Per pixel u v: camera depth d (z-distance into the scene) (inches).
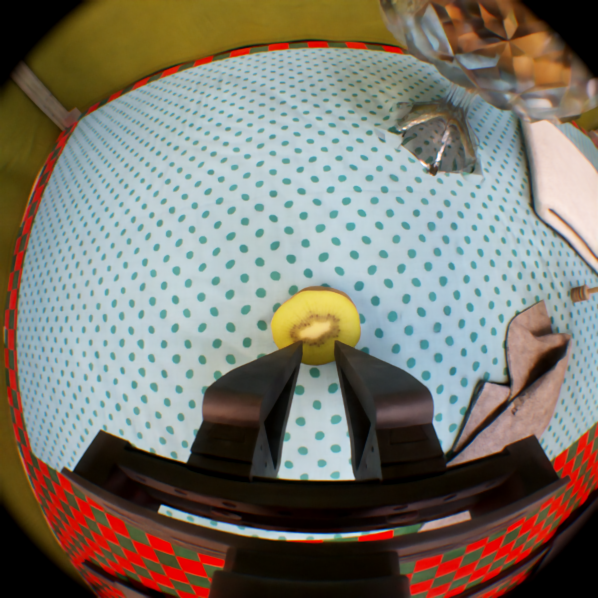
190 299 7.77
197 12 7.18
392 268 7.67
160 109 9.99
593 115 7.12
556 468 5.43
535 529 4.53
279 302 7.62
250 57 10.63
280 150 8.74
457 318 7.27
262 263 7.88
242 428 2.59
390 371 3.36
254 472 2.22
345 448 6.68
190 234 8.21
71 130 11.08
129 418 7.04
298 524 2.15
